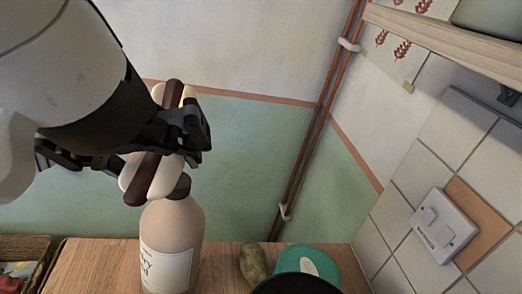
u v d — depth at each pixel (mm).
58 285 464
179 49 758
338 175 778
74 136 169
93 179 968
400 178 535
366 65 697
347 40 749
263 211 1179
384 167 597
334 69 821
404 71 561
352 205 698
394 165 568
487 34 280
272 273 538
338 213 758
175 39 742
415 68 533
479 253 379
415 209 493
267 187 1102
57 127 158
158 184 279
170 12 703
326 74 858
